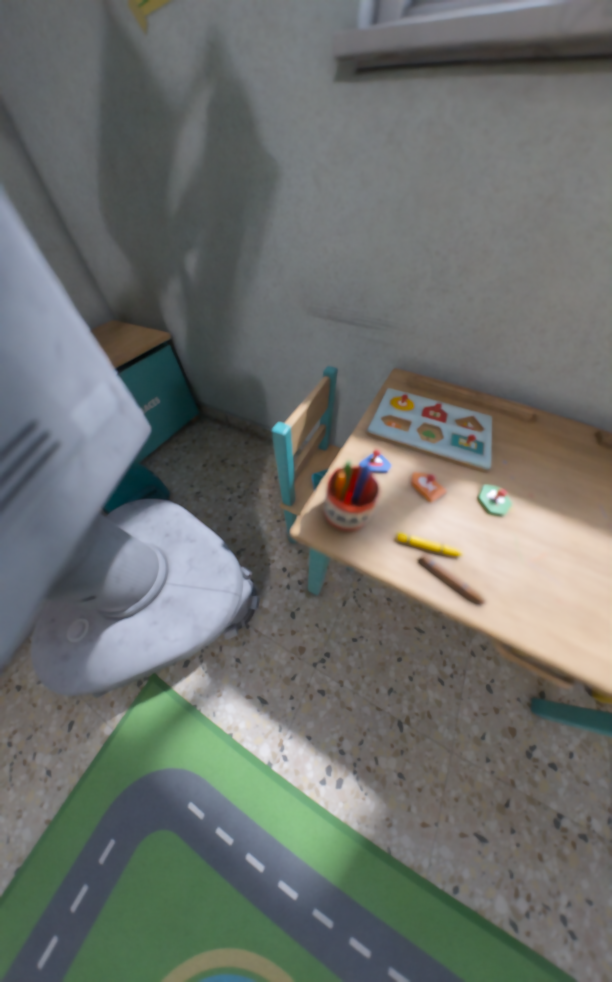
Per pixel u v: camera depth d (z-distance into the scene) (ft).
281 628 2.386
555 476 1.401
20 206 2.199
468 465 1.434
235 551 2.835
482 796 1.717
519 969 1.251
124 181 1.921
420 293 1.654
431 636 2.346
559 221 1.127
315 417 1.843
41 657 1.511
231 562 1.927
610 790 1.698
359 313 1.940
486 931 1.340
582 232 1.116
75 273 2.849
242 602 2.062
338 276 1.807
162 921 1.359
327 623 2.413
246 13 1.016
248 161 1.501
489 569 1.086
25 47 1.434
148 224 2.139
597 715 1.521
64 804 1.651
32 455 0.659
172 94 1.368
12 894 1.377
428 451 1.485
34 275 0.602
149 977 1.230
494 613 0.982
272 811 1.674
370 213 1.453
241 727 1.959
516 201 1.148
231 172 1.586
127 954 1.274
